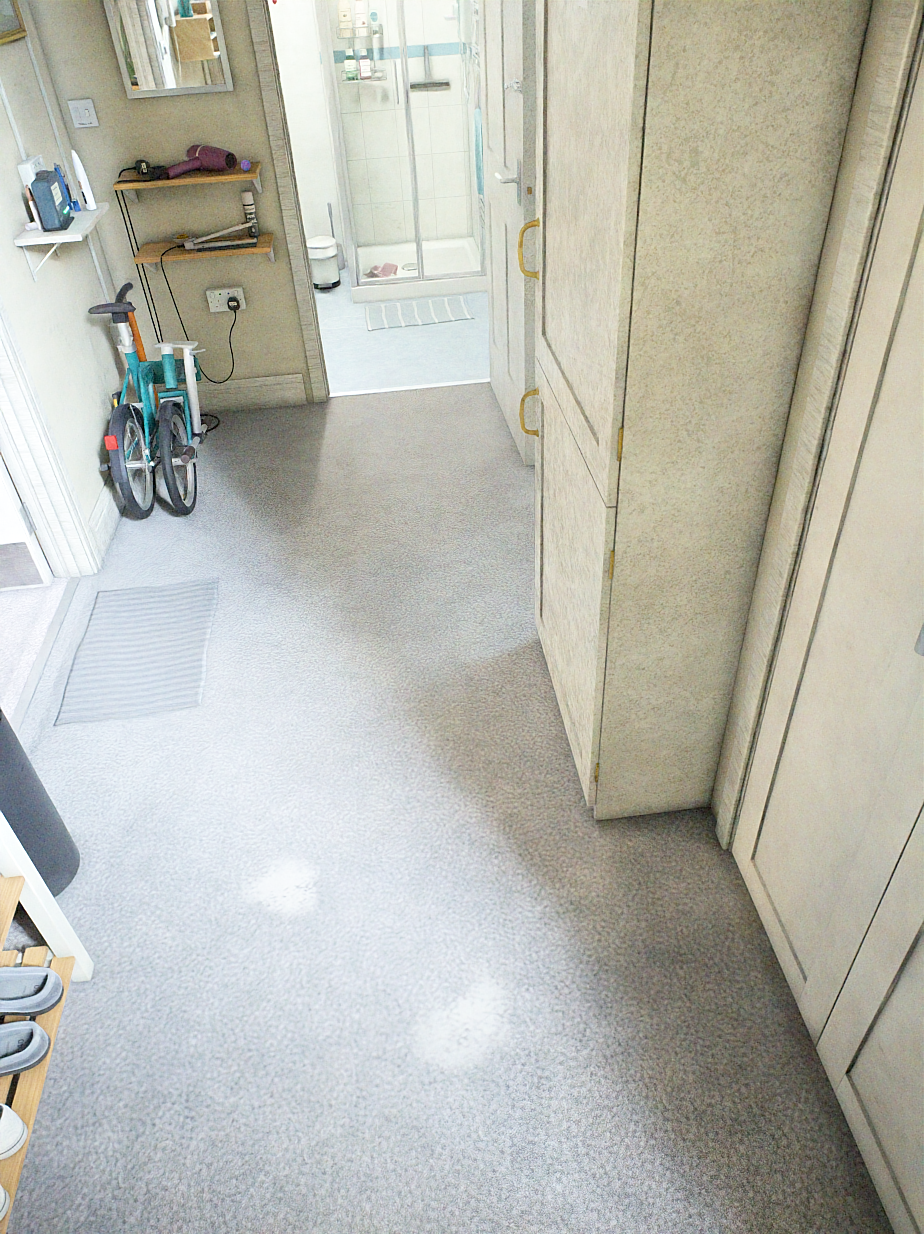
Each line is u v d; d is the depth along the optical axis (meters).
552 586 2.209
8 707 2.452
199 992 1.759
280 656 2.565
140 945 1.848
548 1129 1.527
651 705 1.817
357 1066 1.628
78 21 2.986
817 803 1.500
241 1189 1.478
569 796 2.102
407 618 2.675
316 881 1.950
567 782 2.136
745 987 1.709
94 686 2.496
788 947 1.680
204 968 1.799
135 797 2.169
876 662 1.255
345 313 4.833
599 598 1.632
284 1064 1.638
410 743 2.265
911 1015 1.266
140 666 2.556
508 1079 1.596
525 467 3.373
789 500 1.425
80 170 2.760
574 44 1.397
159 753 2.283
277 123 3.229
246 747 2.284
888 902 1.280
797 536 1.422
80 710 2.418
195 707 2.413
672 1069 1.595
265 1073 1.627
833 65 1.110
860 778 1.339
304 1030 1.687
